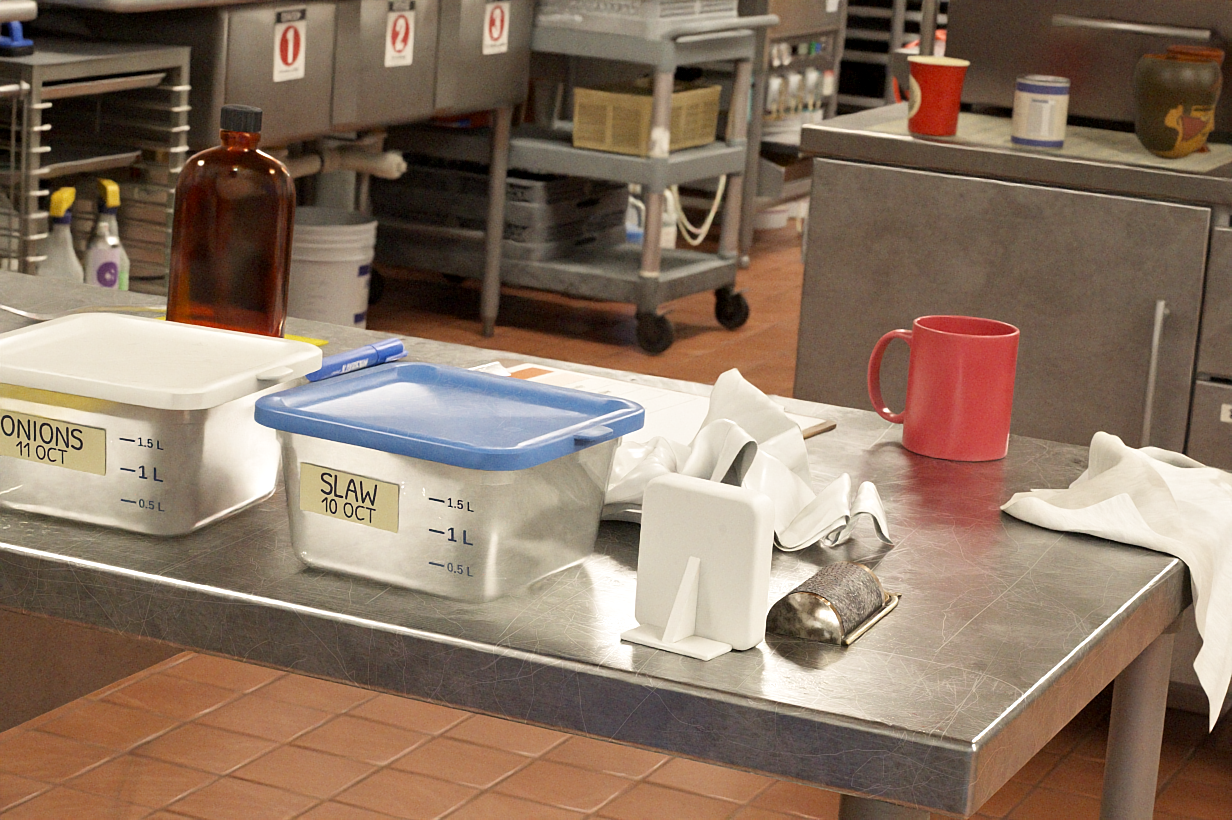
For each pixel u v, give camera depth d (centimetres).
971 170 417.1
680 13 706.4
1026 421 420.4
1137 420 413.5
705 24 691.3
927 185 420.5
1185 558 196.1
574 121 711.9
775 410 198.4
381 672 169.2
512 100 700.5
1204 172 405.6
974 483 212.9
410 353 244.3
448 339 710.1
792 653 168.2
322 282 690.8
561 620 171.4
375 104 638.0
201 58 583.0
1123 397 413.7
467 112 682.3
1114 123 459.3
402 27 643.7
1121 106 449.5
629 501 192.4
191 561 178.0
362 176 738.3
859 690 162.3
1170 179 405.3
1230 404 407.5
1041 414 419.2
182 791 393.5
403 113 650.4
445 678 167.4
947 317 224.8
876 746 156.9
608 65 928.8
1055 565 191.7
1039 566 191.2
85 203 627.9
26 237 527.7
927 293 423.3
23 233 528.4
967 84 459.1
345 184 784.1
